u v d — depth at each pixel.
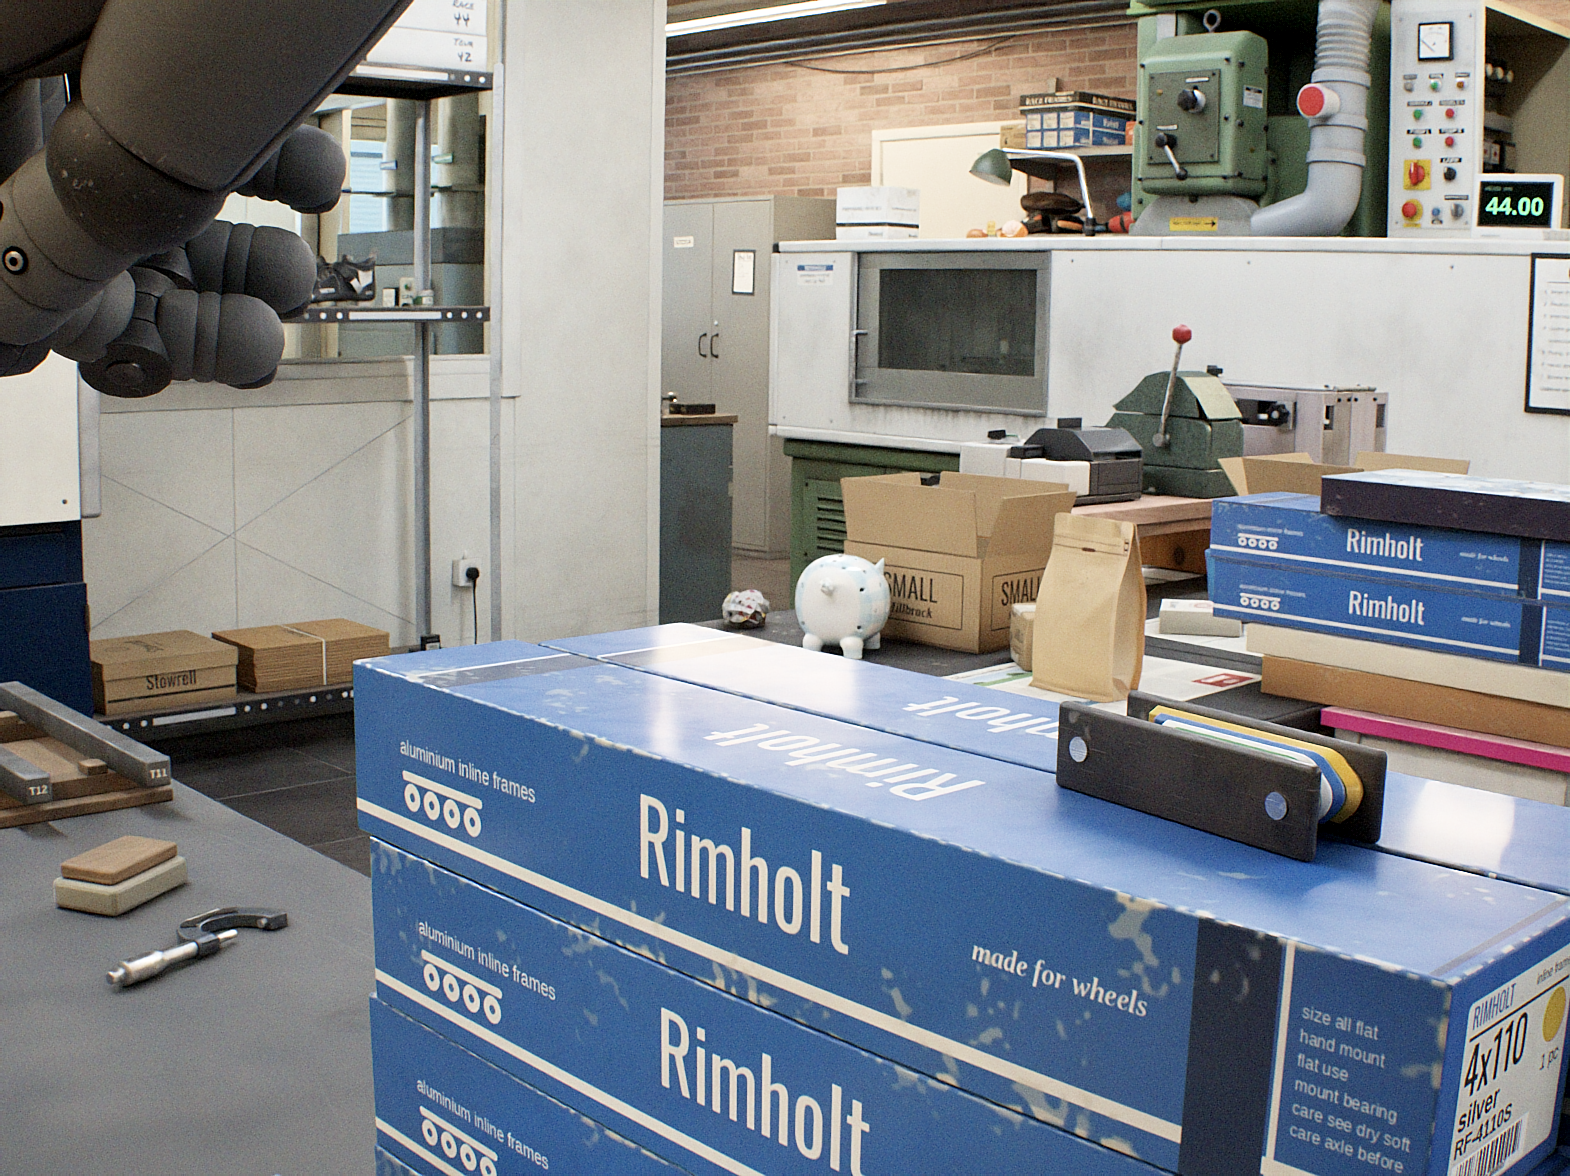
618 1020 0.640
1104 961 0.476
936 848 0.518
